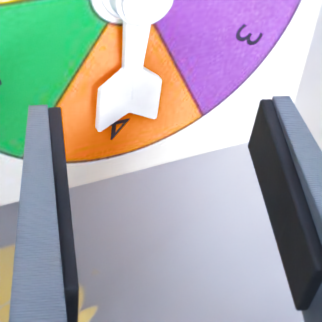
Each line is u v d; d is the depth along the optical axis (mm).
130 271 216
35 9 140
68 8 143
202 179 204
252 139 125
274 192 115
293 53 181
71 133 164
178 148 184
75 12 144
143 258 215
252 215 227
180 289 235
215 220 219
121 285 218
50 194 101
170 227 211
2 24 138
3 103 150
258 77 181
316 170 109
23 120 155
